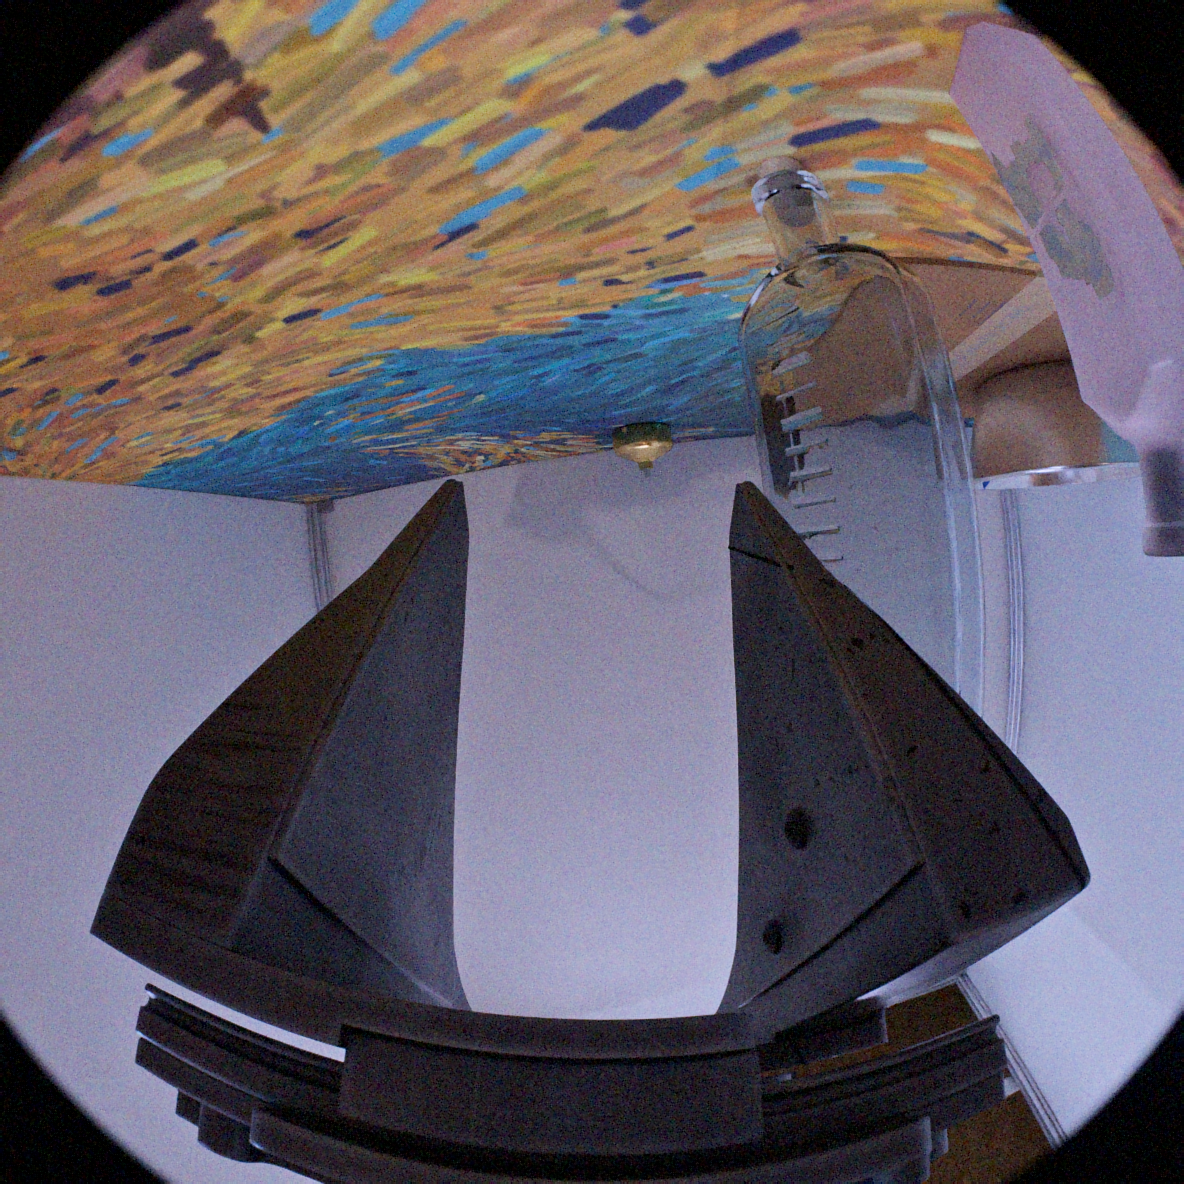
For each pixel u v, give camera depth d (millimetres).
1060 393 299
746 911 80
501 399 421
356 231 160
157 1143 150
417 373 330
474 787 750
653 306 276
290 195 125
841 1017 56
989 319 254
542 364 353
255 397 297
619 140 132
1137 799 346
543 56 89
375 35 68
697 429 617
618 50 88
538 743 734
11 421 167
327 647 57
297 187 122
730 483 681
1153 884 276
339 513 740
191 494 482
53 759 260
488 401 420
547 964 767
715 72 97
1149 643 352
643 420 551
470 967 784
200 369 230
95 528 340
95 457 285
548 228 186
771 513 81
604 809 732
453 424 471
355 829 52
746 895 81
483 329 281
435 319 256
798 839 60
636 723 718
